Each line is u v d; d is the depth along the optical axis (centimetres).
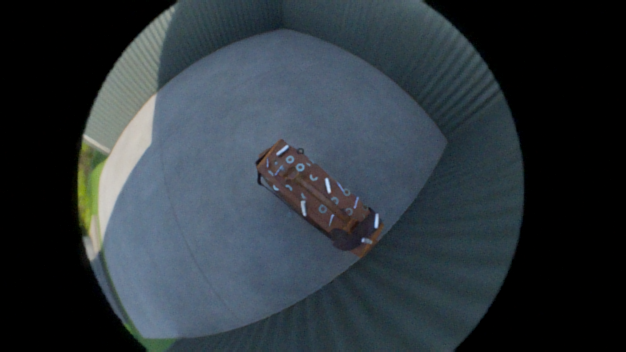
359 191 66.4
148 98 90.3
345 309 32.3
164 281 50.0
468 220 19.5
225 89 84.0
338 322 26.8
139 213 59.6
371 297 30.3
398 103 84.1
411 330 11.5
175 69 91.5
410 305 17.5
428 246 29.4
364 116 77.9
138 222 57.9
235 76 88.3
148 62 49.4
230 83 85.8
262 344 28.0
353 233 29.7
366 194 66.1
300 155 35.6
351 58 99.1
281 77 86.2
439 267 19.4
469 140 41.1
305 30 112.6
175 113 80.3
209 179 66.7
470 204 21.8
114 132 66.4
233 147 71.1
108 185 63.0
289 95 80.7
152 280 48.4
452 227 24.9
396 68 78.8
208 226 61.0
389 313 20.2
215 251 58.2
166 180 66.1
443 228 28.6
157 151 71.5
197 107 80.2
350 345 16.6
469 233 17.4
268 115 76.3
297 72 88.1
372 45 76.7
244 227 61.6
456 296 9.2
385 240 55.3
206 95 83.3
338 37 94.3
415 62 58.4
